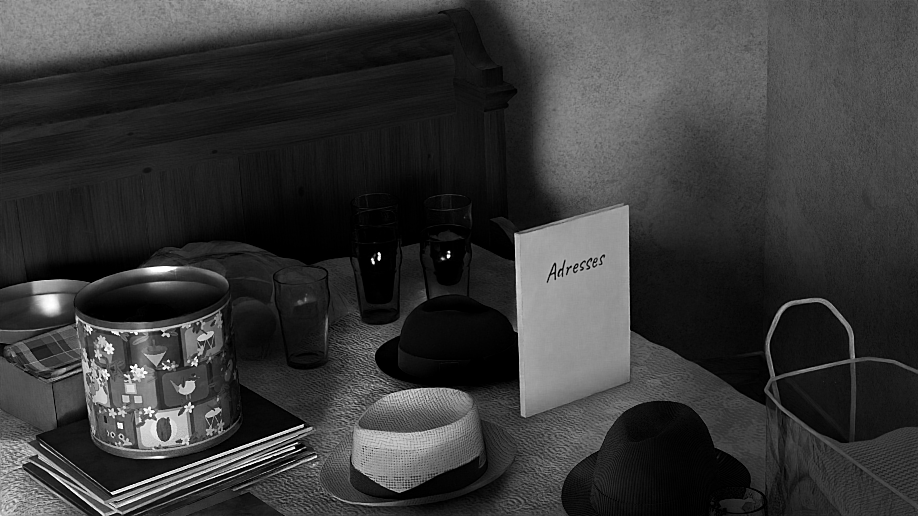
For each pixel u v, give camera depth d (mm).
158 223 3087
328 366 2764
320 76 3151
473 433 2362
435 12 3547
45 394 2534
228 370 2372
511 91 3207
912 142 3138
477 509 2299
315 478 2404
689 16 3678
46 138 2926
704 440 2263
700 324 3927
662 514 2227
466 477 2352
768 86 3765
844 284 3502
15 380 2590
